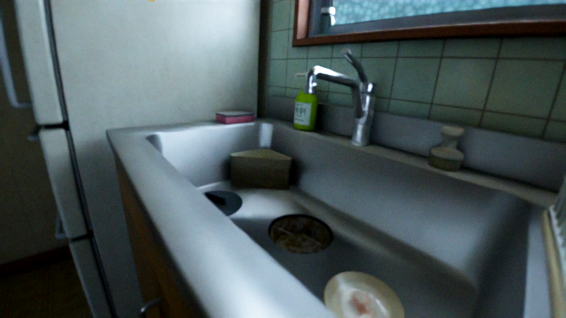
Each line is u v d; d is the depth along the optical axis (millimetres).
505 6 460
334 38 641
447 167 436
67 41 516
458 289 382
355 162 572
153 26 630
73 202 604
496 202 372
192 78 742
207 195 607
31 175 969
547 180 371
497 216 370
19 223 974
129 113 647
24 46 468
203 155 674
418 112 534
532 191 364
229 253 197
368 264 434
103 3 542
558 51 348
